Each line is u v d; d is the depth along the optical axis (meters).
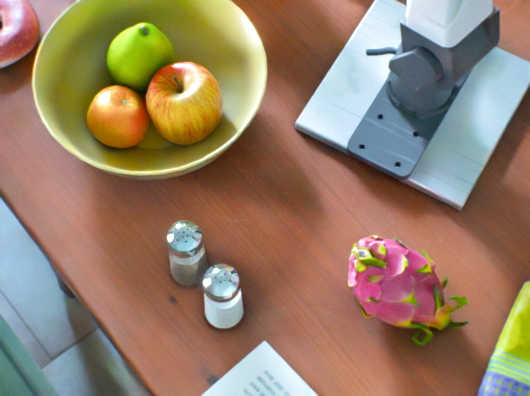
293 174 1.096
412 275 0.965
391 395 0.996
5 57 1.135
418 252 1.058
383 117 1.098
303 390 0.996
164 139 1.107
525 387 0.985
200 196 1.085
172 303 1.035
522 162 1.102
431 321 0.998
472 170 1.083
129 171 1.012
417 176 1.080
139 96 1.085
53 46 1.089
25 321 1.819
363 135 1.089
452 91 1.101
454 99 1.116
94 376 1.777
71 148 1.024
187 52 1.141
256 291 1.041
